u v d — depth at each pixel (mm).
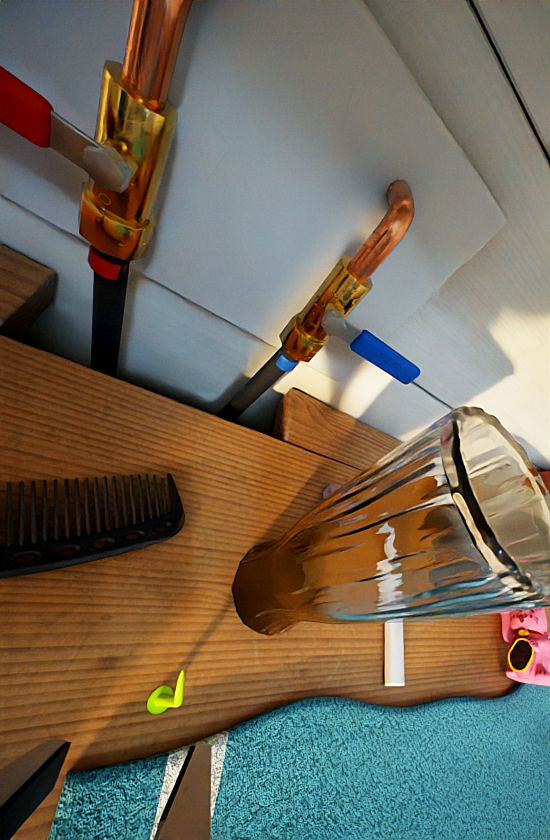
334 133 174
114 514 194
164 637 186
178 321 285
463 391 384
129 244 174
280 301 253
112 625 173
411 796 235
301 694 221
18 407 188
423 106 168
